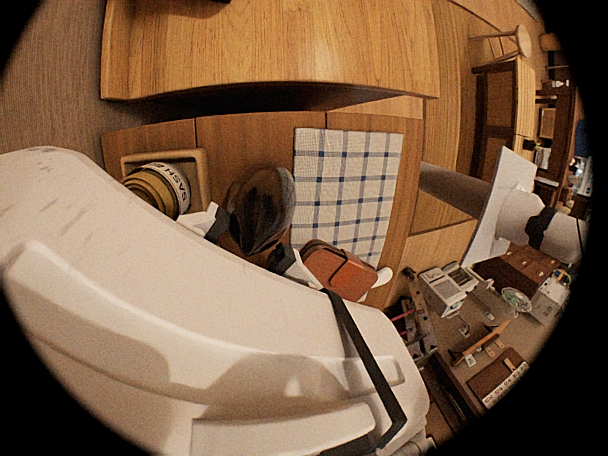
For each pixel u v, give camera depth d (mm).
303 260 214
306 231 228
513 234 312
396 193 230
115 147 177
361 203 225
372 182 219
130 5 159
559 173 648
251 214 106
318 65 225
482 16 911
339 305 81
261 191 119
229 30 200
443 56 1012
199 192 181
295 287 77
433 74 239
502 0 846
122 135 175
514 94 738
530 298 895
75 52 115
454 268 1534
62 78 108
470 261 383
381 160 213
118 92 182
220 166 199
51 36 80
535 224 245
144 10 172
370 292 277
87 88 145
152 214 56
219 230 101
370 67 231
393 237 249
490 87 920
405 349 76
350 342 63
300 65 223
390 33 217
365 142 205
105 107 182
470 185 477
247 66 217
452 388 687
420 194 1287
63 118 119
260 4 193
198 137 188
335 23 210
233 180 204
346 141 203
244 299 54
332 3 200
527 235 267
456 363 806
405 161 219
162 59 199
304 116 194
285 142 199
